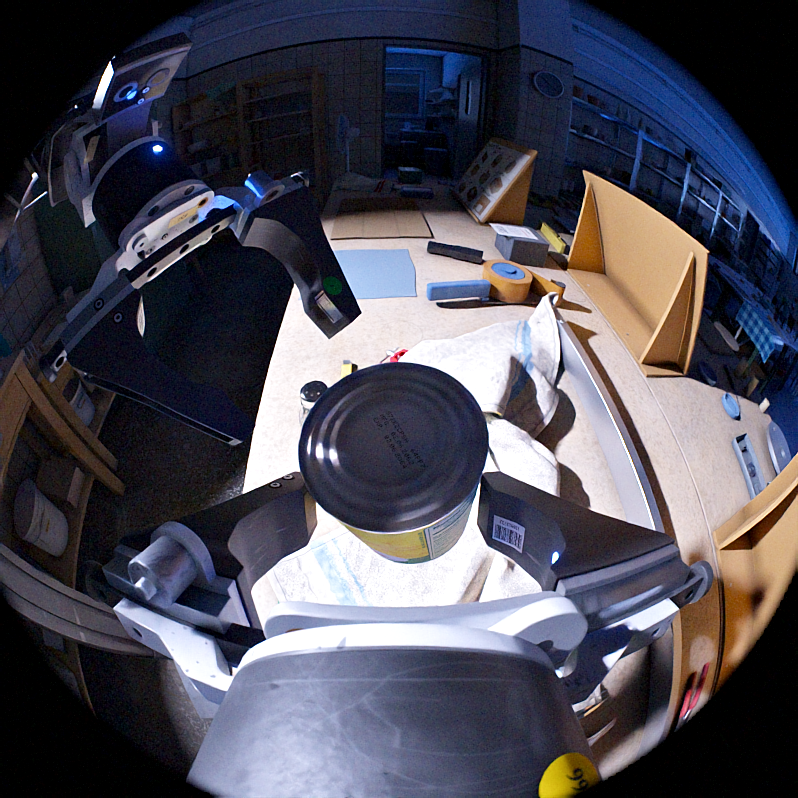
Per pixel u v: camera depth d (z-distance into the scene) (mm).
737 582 205
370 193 1196
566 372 521
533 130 1960
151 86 53
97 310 86
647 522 297
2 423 375
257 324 1884
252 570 90
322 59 1696
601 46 1061
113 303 90
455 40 1539
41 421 907
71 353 75
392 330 577
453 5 1097
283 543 109
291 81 1855
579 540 72
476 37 1473
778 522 156
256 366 1647
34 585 80
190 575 52
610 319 631
